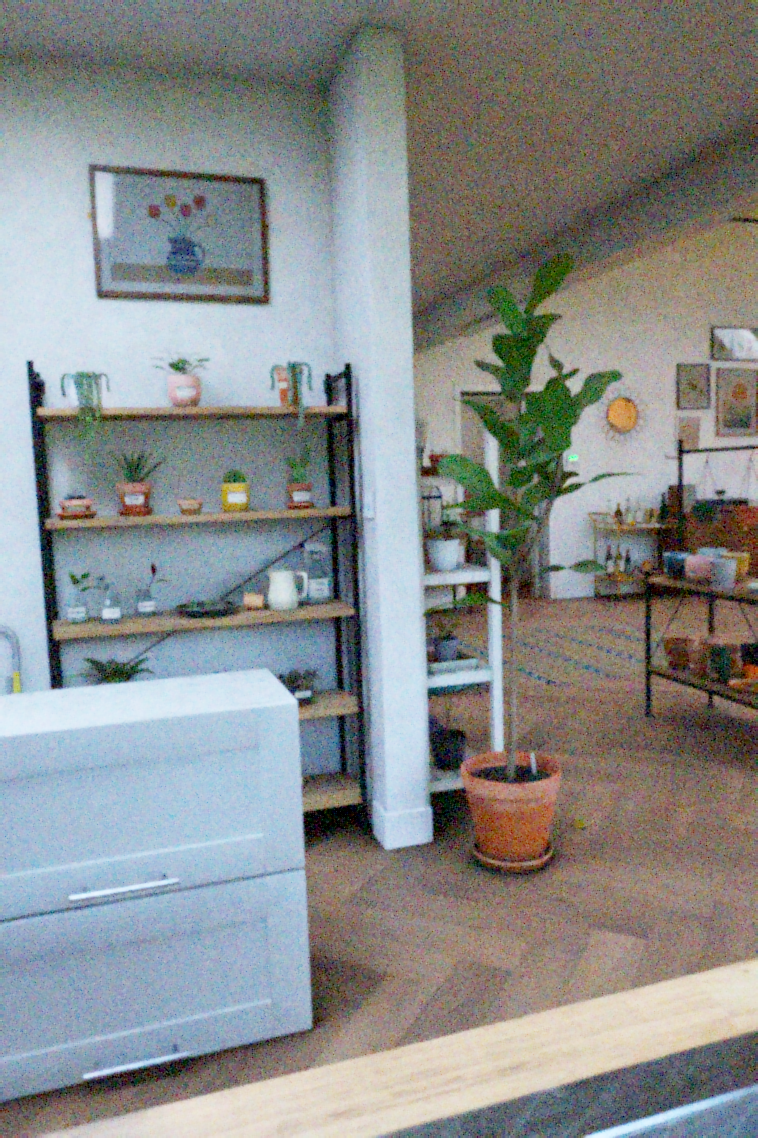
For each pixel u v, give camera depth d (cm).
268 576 307.2
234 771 180.3
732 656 406.8
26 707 184.6
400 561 276.6
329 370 307.4
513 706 265.9
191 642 300.8
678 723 412.3
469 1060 46.4
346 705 292.1
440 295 644.9
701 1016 49.5
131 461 273.5
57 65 271.5
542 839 264.4
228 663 305.5
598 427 837.9
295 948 187.4
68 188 275.7
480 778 273.8
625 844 280.2
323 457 309.6
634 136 350.7
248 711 179.4
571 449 830.8
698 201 380.9
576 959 214.7
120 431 287.3
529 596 862.3
